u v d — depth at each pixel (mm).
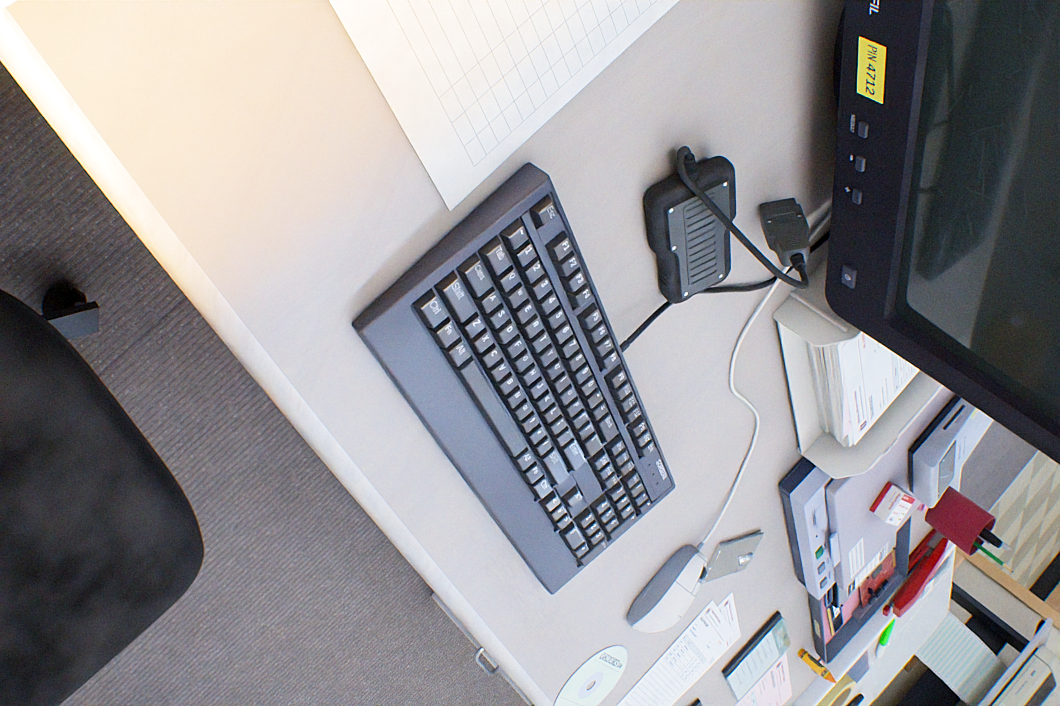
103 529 960
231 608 1875
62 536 929
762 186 968
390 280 727
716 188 858
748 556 1367
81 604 981
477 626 1035
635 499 1042
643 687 1384
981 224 826
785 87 914
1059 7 668
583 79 745
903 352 972
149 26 524
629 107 796
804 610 1665
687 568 1221
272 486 1791
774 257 1045
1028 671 4168
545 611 1104
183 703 1917
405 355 747
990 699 4083
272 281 661
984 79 751
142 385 1511
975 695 4280
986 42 732
